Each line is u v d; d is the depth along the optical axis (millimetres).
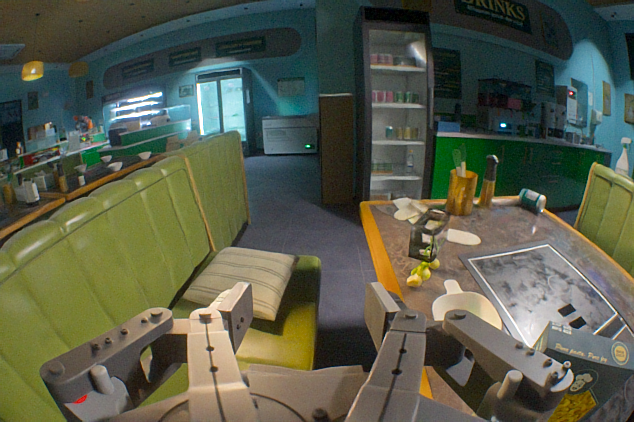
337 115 2540
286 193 3226
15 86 3587
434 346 67
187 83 5838
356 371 53
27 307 264
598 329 151
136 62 5752
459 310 71
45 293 327
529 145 1758
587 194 730
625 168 483
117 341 53
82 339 381
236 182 2086
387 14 1650
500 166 1868
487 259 486
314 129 5258
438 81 2293
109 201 611
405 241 619
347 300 1381
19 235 314
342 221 2396
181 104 5624
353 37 2226
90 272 485
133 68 5786
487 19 1949
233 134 2027
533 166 1809
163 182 898
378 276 526
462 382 53
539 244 475
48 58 4075
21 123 4092
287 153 5771
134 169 1798
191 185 1097
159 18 4491
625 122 1483
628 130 1427
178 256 906
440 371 65
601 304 193
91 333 416
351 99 2475
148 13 4044
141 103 5594
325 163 2705
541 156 1763
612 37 1199
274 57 5415
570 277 319
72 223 464
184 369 543
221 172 1793
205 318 79
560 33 1720
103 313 489
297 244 2040
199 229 1097
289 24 5138
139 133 2941
